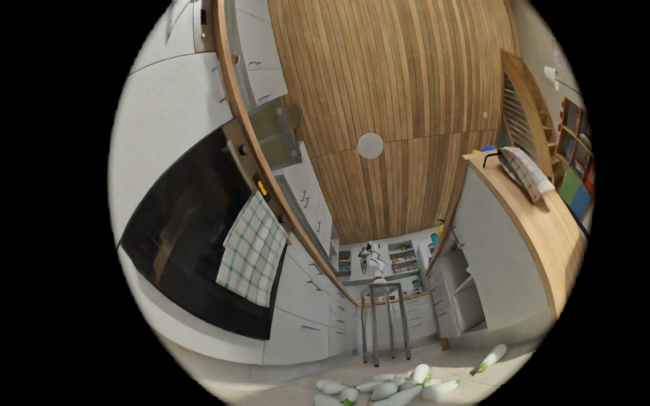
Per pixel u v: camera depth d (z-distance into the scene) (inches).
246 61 30.48
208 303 7.65
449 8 40.11
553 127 33.27
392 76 69.72
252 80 34.72
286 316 20.85
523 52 35.40
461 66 61.31
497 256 15.63
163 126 6.23
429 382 7.18
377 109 80.28
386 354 33.42
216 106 14.46
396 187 110.56
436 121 82.85
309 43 58.72
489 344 10.17
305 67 66.10
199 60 9.20
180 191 8.39
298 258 32.55
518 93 49.19
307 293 31.61
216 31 9.69
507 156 17.49
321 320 33.44
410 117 82.32
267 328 14.19
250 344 10.21
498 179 17.92
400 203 119.64
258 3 27.28
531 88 42.21
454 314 27.69
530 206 11.69
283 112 44.06
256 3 26.14
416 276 108.29
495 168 19.95
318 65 66.09
